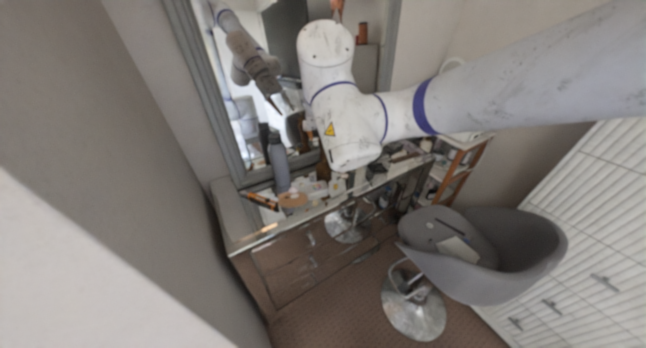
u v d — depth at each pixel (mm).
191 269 387
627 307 650
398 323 1141
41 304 190
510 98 210
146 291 248
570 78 168
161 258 291
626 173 567
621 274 637
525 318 942
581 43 160
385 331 1125
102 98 300
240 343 522
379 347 1071
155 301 265
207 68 573
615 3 152
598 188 619
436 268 633
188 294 333
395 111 363
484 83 228
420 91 323
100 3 459
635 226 583
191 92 660
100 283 210
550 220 677
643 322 631
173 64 599
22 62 182
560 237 620
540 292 852
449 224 907
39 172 157
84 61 290
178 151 666
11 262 161
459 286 587
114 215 226
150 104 549
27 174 148
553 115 194
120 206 243
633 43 137
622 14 144
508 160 1156
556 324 841
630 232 596
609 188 601
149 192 335
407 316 1156
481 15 1047
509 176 1178
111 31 460
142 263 243
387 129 369
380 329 1131
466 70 254
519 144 1089
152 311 272
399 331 1121
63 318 210
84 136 227
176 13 488
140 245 253
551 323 855
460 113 266
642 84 141
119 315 246
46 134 177
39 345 212
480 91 233
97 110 274
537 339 928
